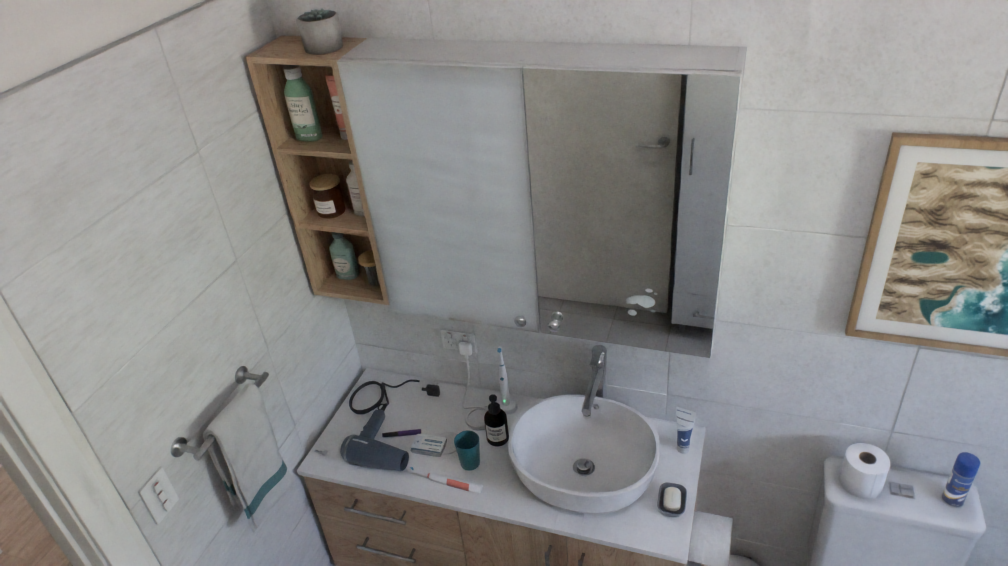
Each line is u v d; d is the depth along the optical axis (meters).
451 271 1.965
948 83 1.483
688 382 2.145
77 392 1.457
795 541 2.387
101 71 1.423
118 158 1.484
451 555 2.241
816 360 1.962
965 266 1.660
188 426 1.770
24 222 1.309
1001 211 1.567
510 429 2.283
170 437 1.717
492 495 2.085
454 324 2.311
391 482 2.152
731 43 1.568
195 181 1.697
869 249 1.698
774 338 1.964
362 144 1.818
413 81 1.672
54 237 1.368
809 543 2.254
